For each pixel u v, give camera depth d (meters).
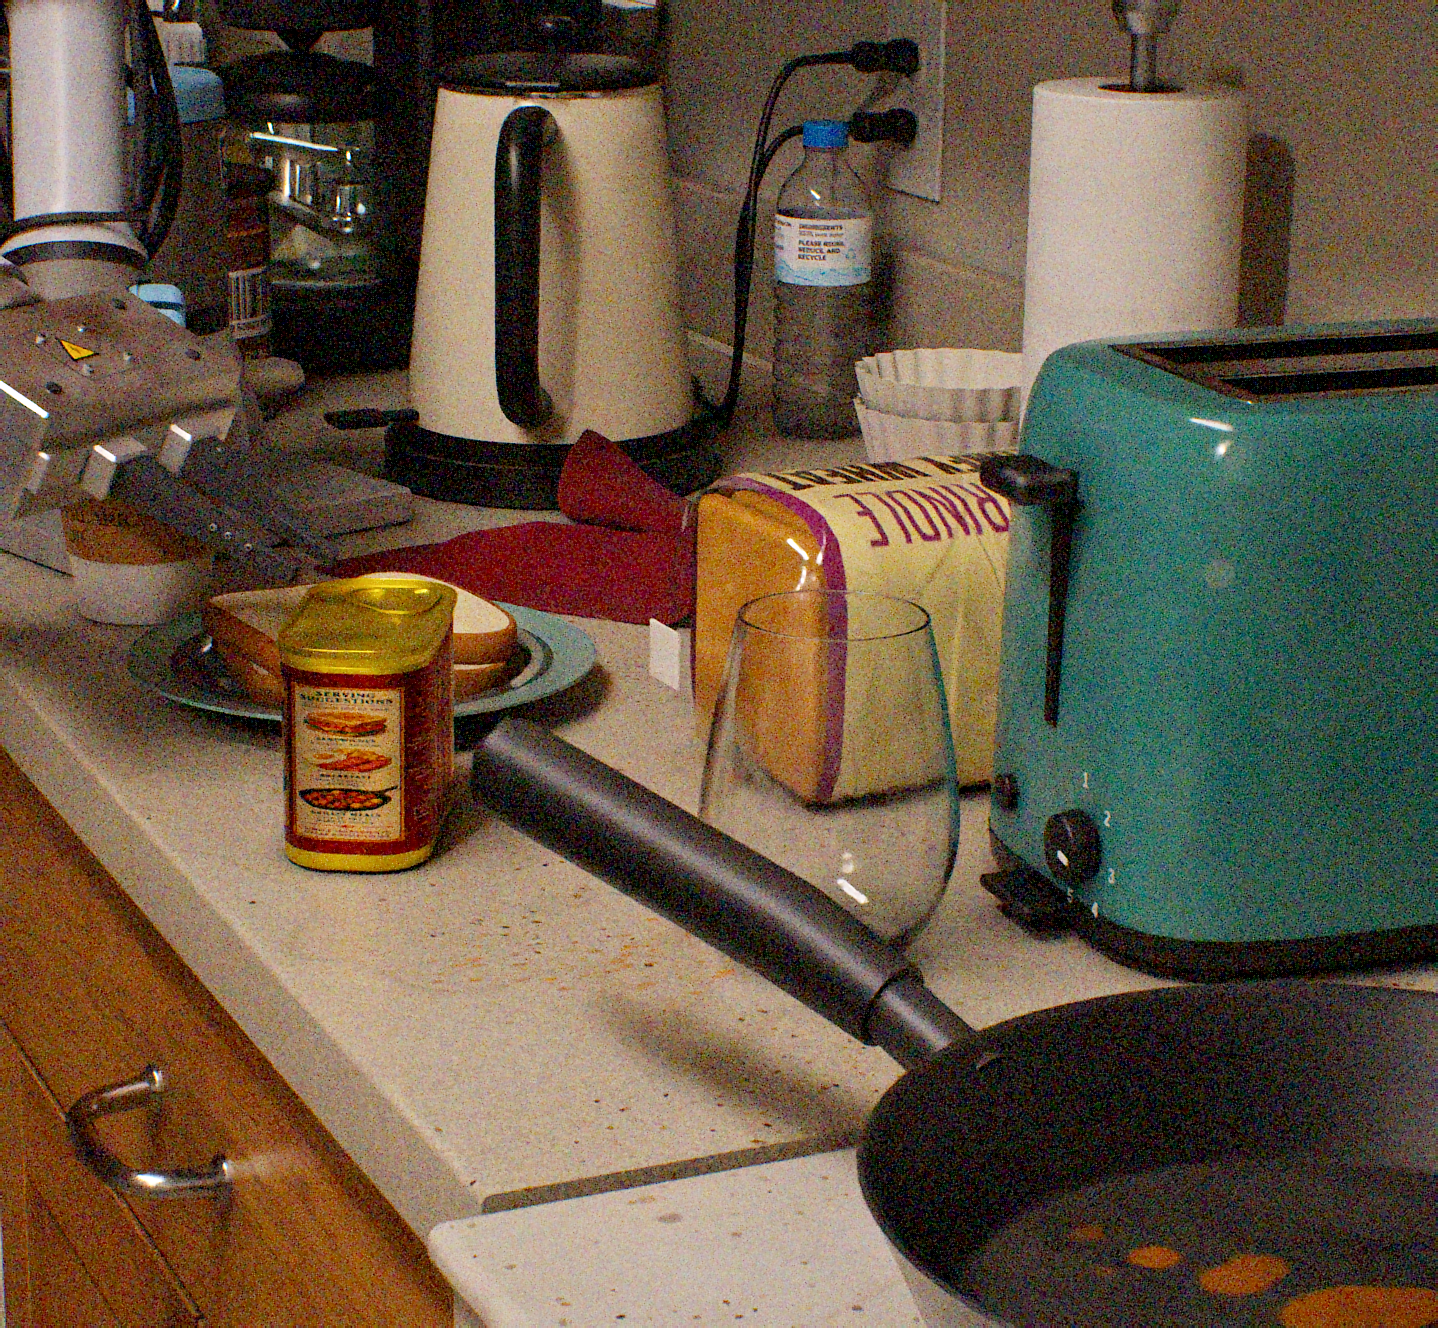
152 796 1.293
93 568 1.522
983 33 1.891
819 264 1.902
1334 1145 0.940
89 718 1.389
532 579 1.593
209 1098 1.297
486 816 1.276
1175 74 1.717
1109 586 1.112
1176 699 1.094
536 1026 1.075
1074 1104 0.923
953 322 1.913
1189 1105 0.938
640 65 1.772
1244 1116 0.940
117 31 1.442
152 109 1.471
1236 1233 0.894
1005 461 1.130
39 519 1.643
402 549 1.666
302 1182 1.193
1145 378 1.130
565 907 1.182
